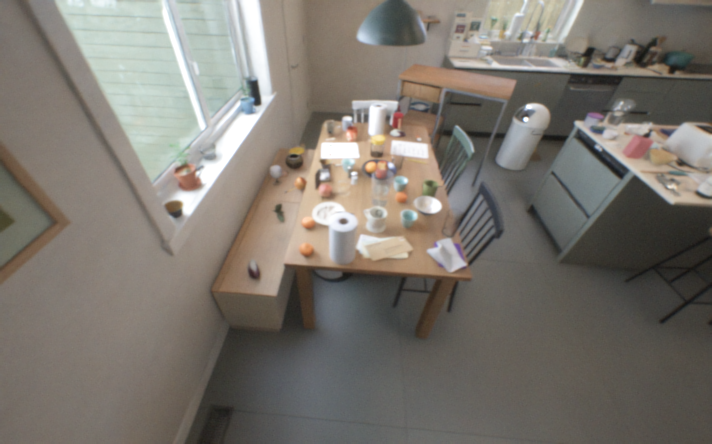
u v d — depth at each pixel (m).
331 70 4.115
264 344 1.815
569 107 3.588
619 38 3.585
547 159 3.588
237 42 2.145
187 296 1.399
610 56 3.548
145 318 1.119
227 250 1.811
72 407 0.841
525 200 2.964
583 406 1.599
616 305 2.076
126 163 0.957
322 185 1.718
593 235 2.121
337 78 4.182
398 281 2.190
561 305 2.067
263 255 1.781
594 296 2.128
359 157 2.103
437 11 3.557
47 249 0.743
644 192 1.841
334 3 3.585
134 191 1.018
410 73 2.884
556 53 3.746
